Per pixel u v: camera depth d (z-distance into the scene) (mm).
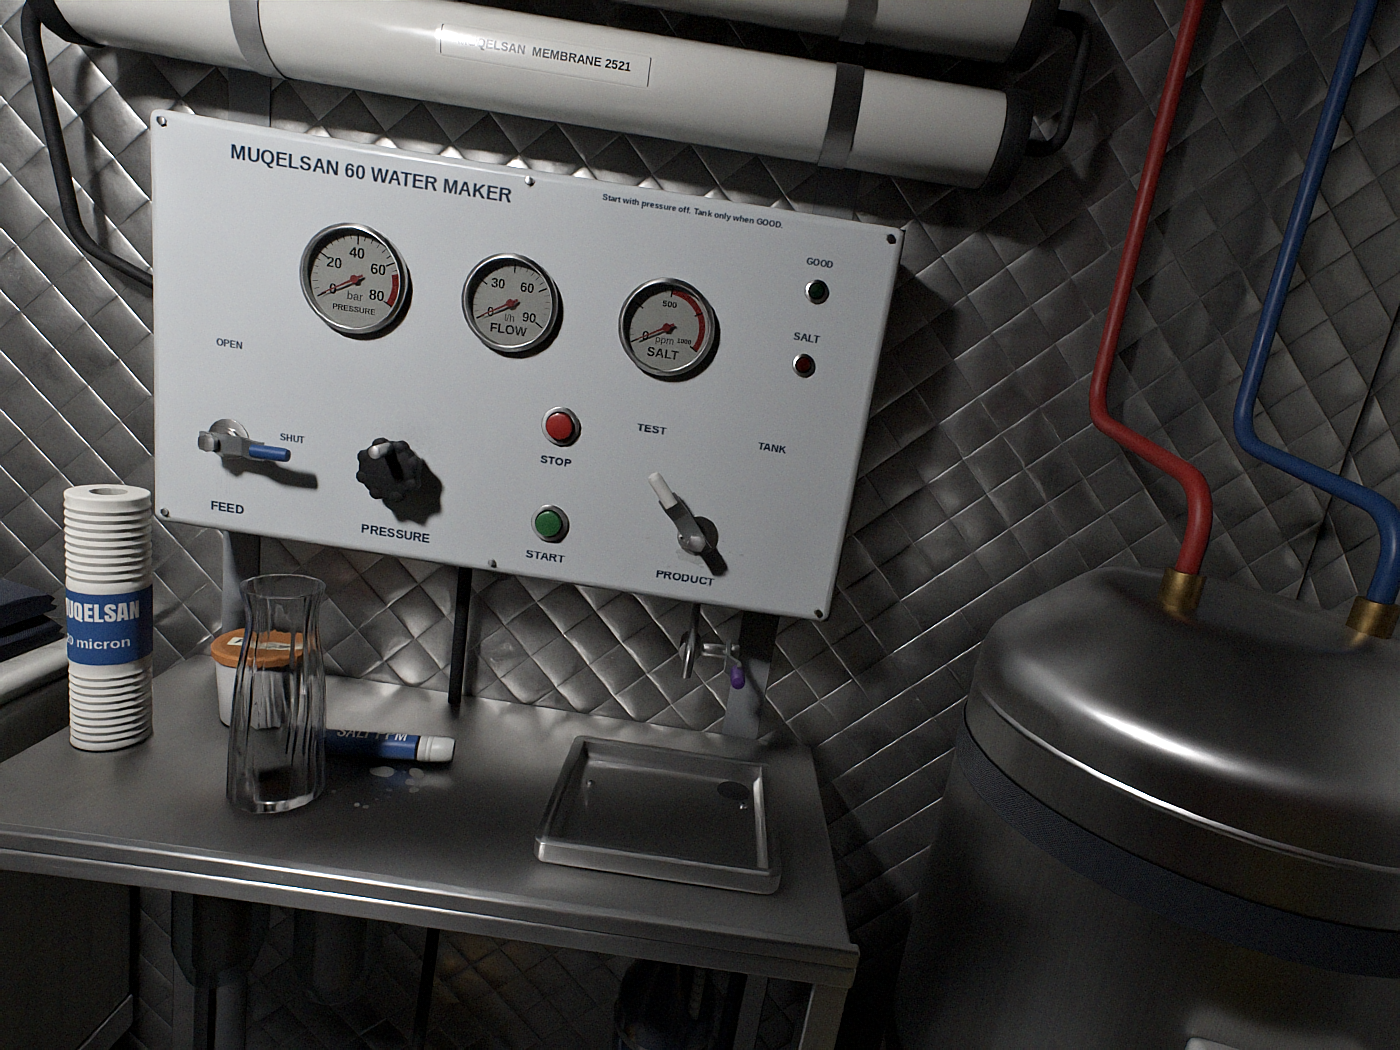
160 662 978
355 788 755
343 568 945
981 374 879
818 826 813
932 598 938
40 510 937
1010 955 652
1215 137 820
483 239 743
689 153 834
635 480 792
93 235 865
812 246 738
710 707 976
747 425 777
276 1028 1098
